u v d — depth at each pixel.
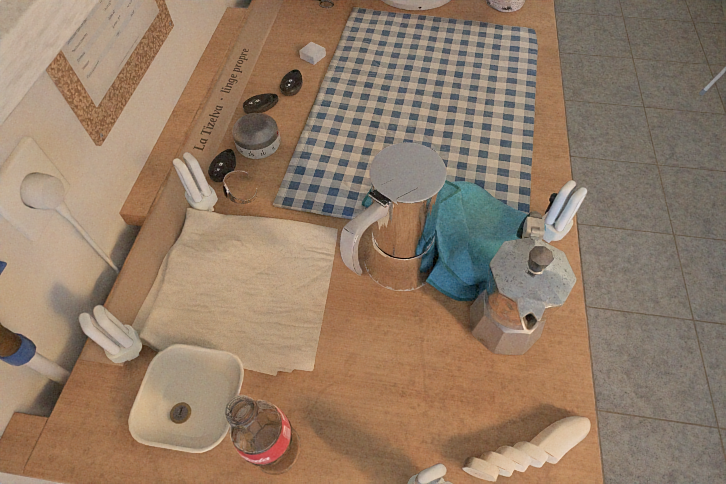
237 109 0.810
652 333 1.535
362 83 0.834
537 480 0.501
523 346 0.557
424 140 0.759
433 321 0.598
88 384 0.562
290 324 0.594
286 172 0.728
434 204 0.499
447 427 0.530
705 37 2.348
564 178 0.718
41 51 0.211
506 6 0.933
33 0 0.207
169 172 0.737
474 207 0.669
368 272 0.633
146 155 0.753
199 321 0.598
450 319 0.599
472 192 0.681
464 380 0.558
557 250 0.503
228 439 0.527
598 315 1.571
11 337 0.491
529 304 0.468
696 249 1.700
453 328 0.593
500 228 0.640
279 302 0.611
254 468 0.511
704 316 1.563
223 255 0.630
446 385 0.555
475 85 0.828
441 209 0.652
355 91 0.823
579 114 2.074
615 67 2.237
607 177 1.883
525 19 0.934
